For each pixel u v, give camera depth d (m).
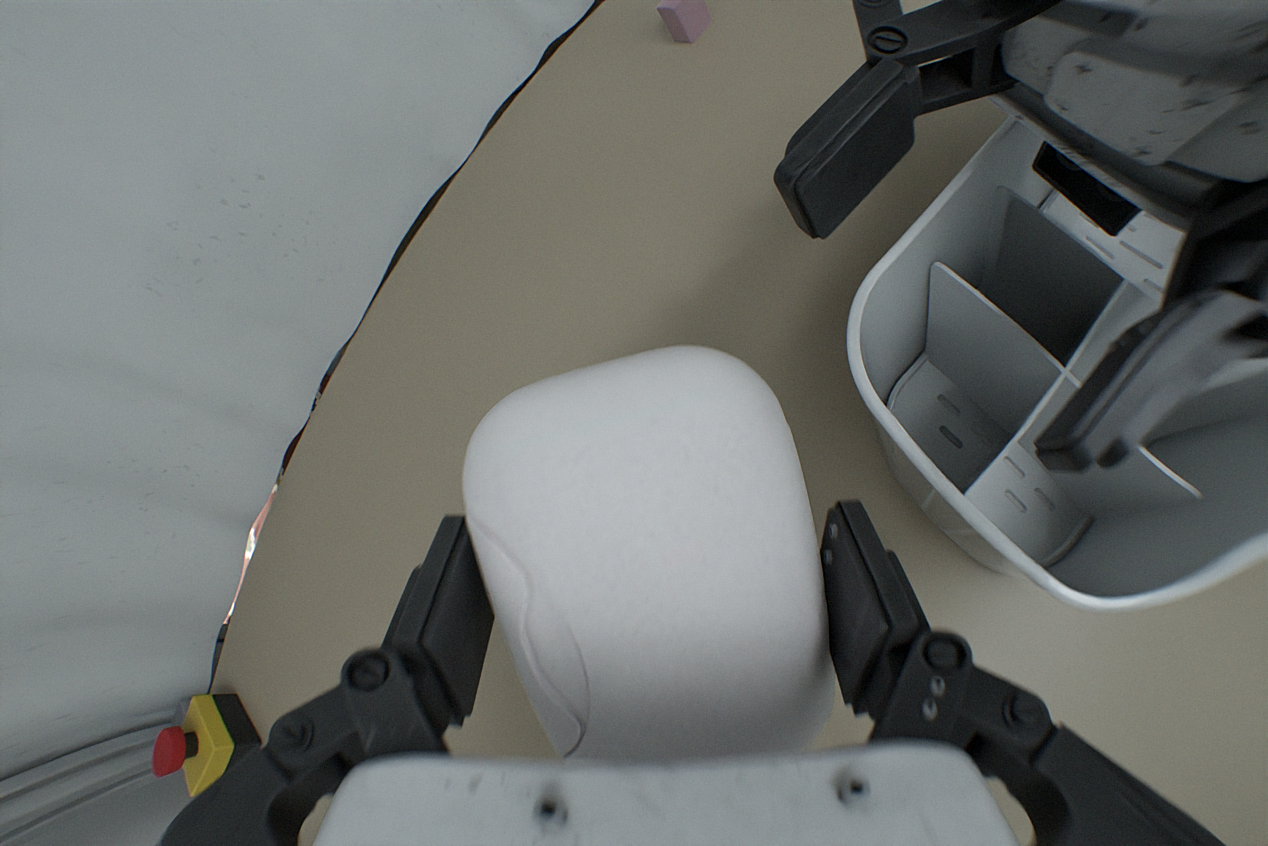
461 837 0.055
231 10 0.241
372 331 0.433
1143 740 0.164
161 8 0.227
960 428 0.224
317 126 0.331
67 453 0.277
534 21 0.416
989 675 0.083
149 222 0.258
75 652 0.342
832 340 0.273
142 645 0.383
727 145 0.329
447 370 0.381
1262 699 0.157
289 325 0.397
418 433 0.379
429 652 0.095
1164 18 0.070
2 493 0.270
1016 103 0.105
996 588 0.211
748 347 0.291
